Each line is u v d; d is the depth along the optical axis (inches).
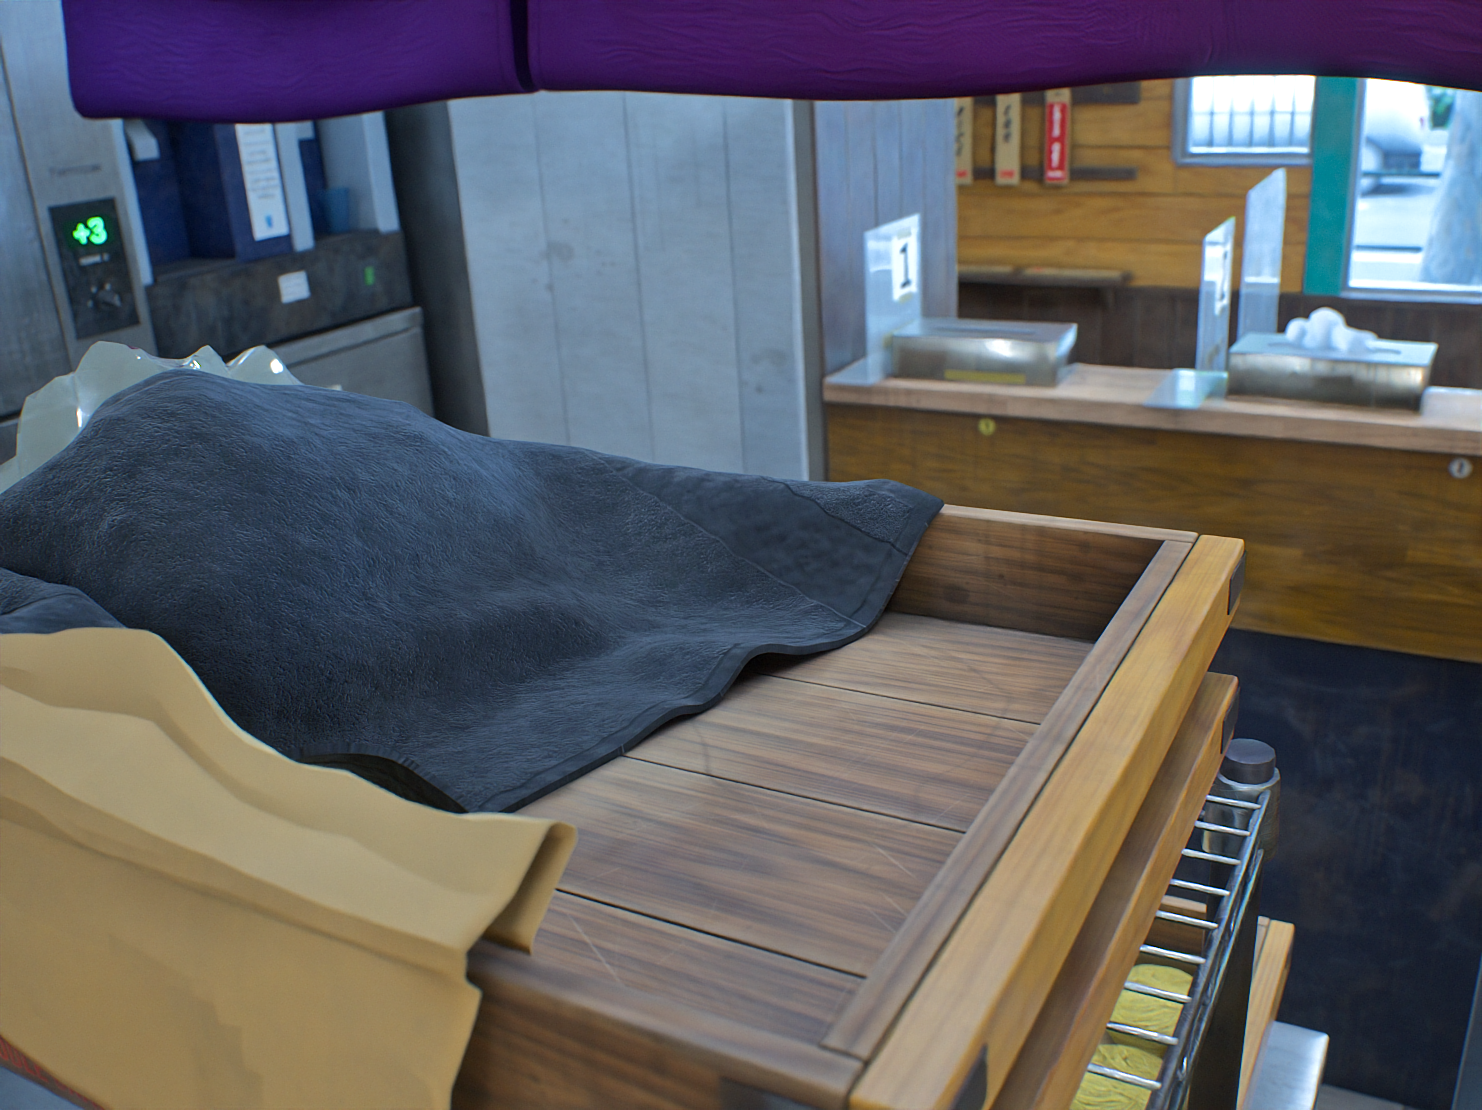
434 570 23.47
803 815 18.99
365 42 50.82
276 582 21.04
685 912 17.01
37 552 20.81
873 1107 10.99
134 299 90.66
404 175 118.70
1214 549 21.97
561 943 16.55
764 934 16.50
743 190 103.41
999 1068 12.50
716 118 102.38
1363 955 79.43
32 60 81.87
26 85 81.77
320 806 14.17
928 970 12.64
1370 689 73.82
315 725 20.78
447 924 12.72
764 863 17.93
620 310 112.65
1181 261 139.62
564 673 23.37
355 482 23.10
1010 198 145.93
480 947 13.22
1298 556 72.07
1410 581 69.68
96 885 15.15
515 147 112.01
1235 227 135.88
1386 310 131.74
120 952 14.91
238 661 20.26
